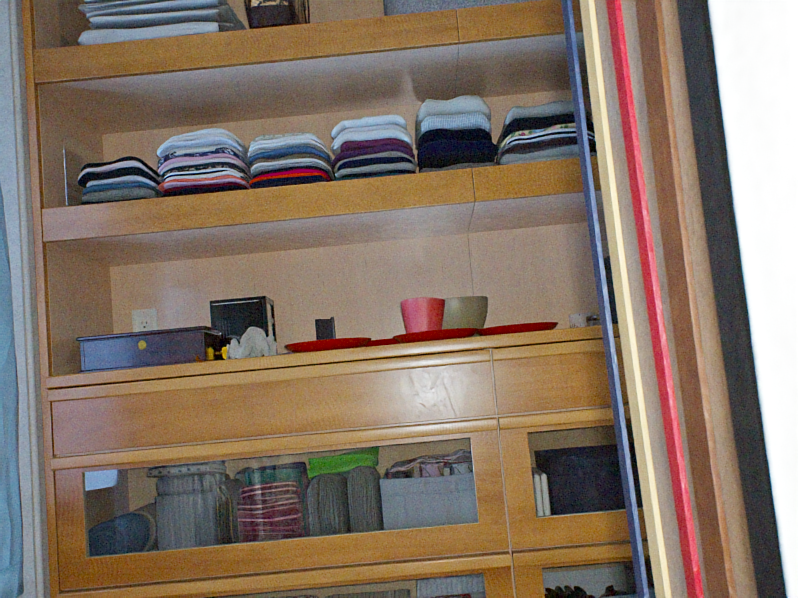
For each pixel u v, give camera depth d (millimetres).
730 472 516
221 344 2377
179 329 2162
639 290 689
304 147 2131
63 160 2277
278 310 2515
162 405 2056
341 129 2153
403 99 2509
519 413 2050
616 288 564
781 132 139
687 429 434
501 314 2495
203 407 2053
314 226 2221
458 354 2026
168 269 2536
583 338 2023
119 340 2170
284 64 2173
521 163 2090
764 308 152
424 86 2418
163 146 2136
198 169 2139
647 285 494
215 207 2100
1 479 1116
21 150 2110
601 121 559
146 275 2536
